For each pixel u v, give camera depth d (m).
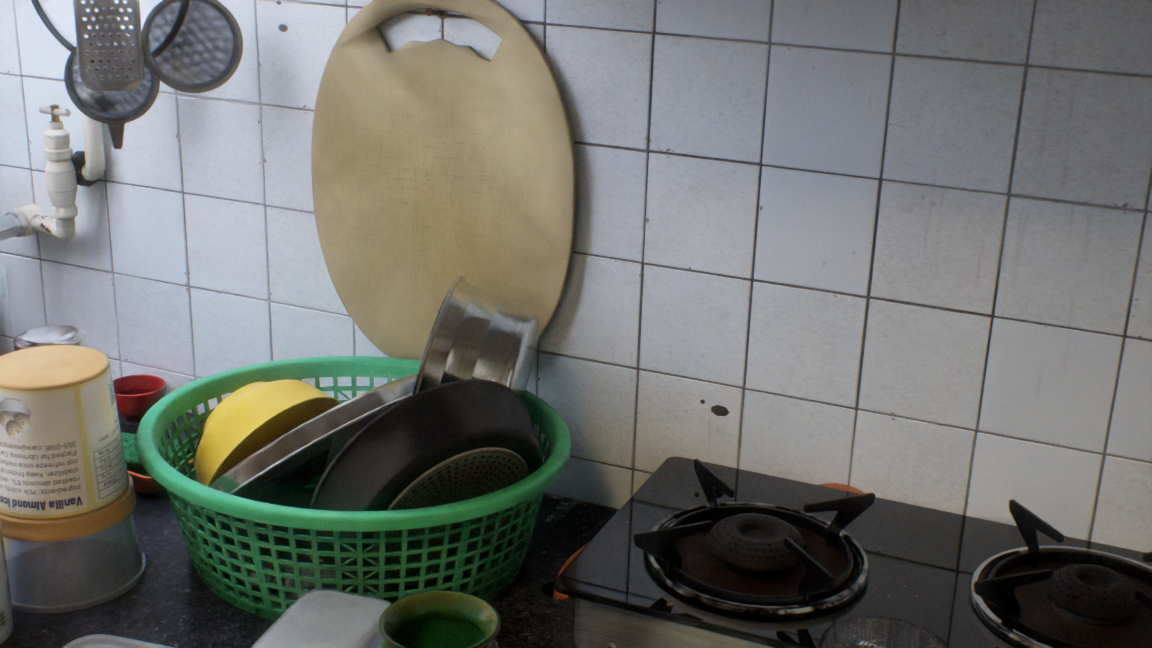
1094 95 1.128
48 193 1.553
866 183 1.226
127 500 1.239
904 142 1.201
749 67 1.237
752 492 1.282
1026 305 1.200
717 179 1.281
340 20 1.393
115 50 1.425
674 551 1.120
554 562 1.320
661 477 1.306
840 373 1.288
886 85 1.193
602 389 1.396
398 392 1.228
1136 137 1.125
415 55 1.358
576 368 1.401
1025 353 1.213
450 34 1.348
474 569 1.202
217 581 1.245
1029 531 1.160
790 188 1.255
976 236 1.200
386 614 0.979
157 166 1.542
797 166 1.246
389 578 1.169
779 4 1.210
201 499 1.151
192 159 1.520
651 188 1.310
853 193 1.233
